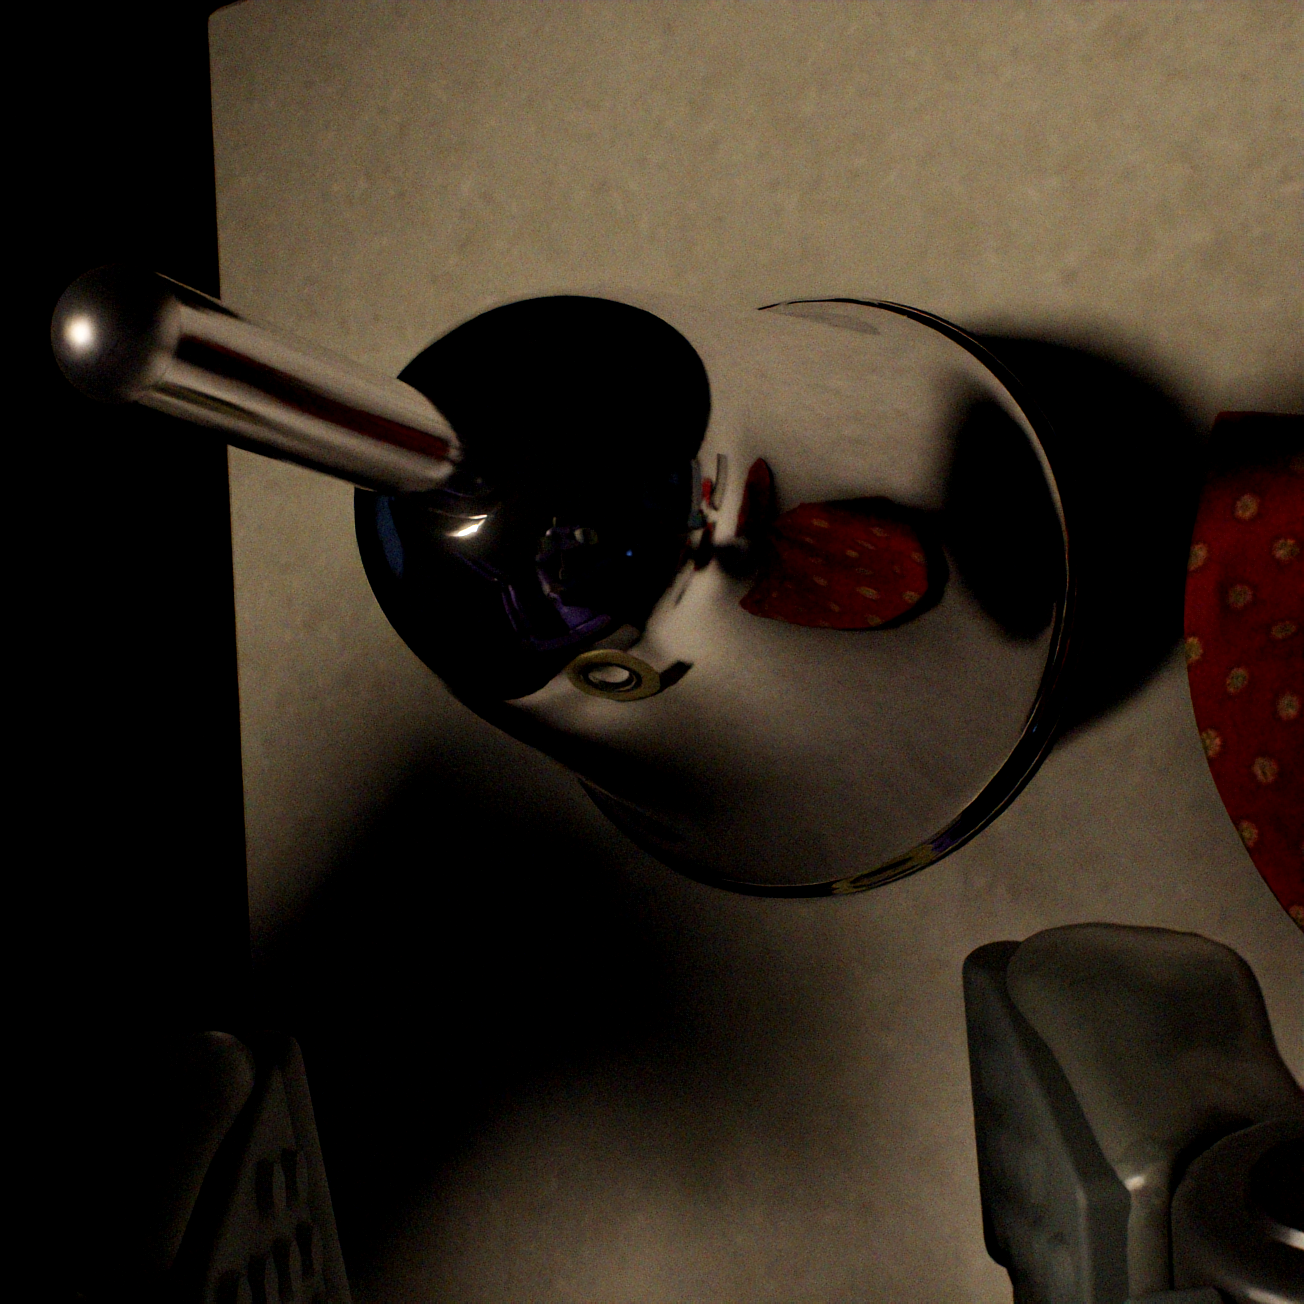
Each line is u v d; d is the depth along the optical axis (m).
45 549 1.503
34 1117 0.096
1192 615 0.224
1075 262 0.244
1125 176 0.242
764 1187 0.247
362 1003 0.279
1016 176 0.249
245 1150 0.092
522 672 0.193
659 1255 0.253
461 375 0.190
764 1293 0.245
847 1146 0.243
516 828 0.271
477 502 0.186
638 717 0.200
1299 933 0.222
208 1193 0.089
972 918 0.239
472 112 0.290
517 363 0.189
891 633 0.213
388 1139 0.274
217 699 1.406
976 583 0.224
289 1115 0.100
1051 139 0.248
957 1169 0.236
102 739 1.452
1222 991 0.093
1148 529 0.235
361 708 0.285
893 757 0.226
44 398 1.524
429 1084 0.272
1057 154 0.247
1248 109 0.236
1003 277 0.248
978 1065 0.100
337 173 0.300
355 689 0.286
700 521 0.189
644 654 0.192
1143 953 0.096
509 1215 0.264
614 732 0.202
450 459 0.179
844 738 0.218
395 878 0.279
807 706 0.210
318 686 0.290
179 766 1.415
